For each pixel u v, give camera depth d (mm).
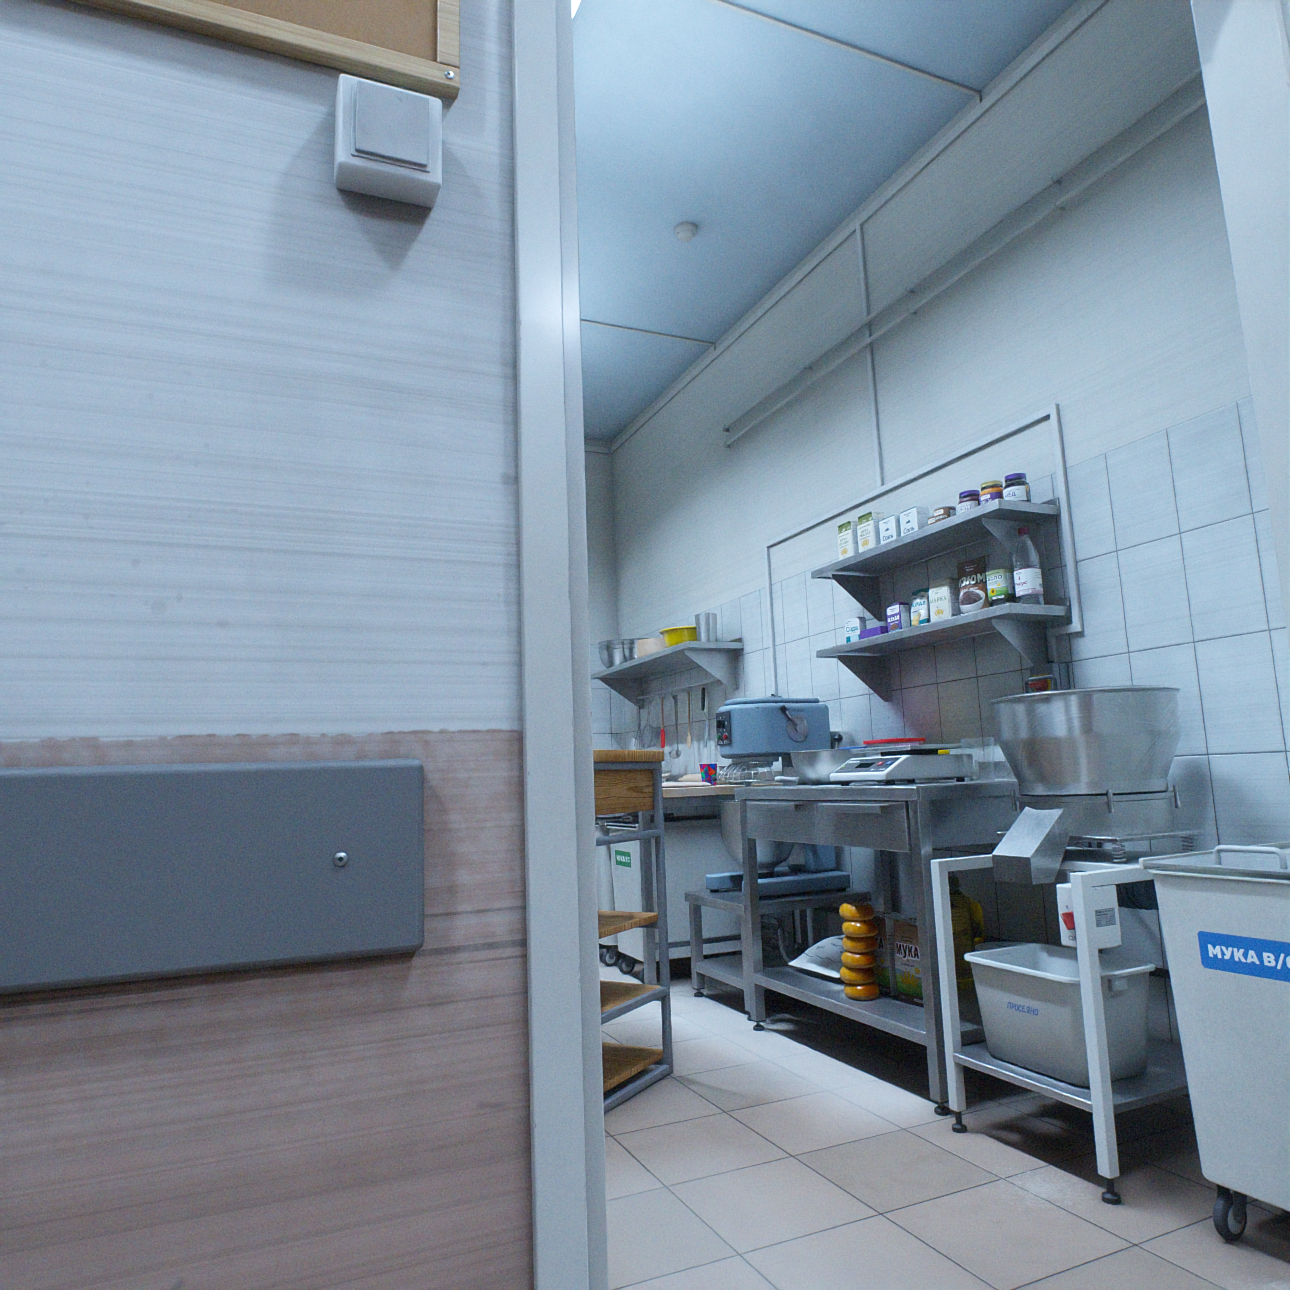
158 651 631
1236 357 2322
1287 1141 1554
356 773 655
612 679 5697
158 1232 579
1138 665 2563
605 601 6186
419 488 723
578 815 734
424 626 709
